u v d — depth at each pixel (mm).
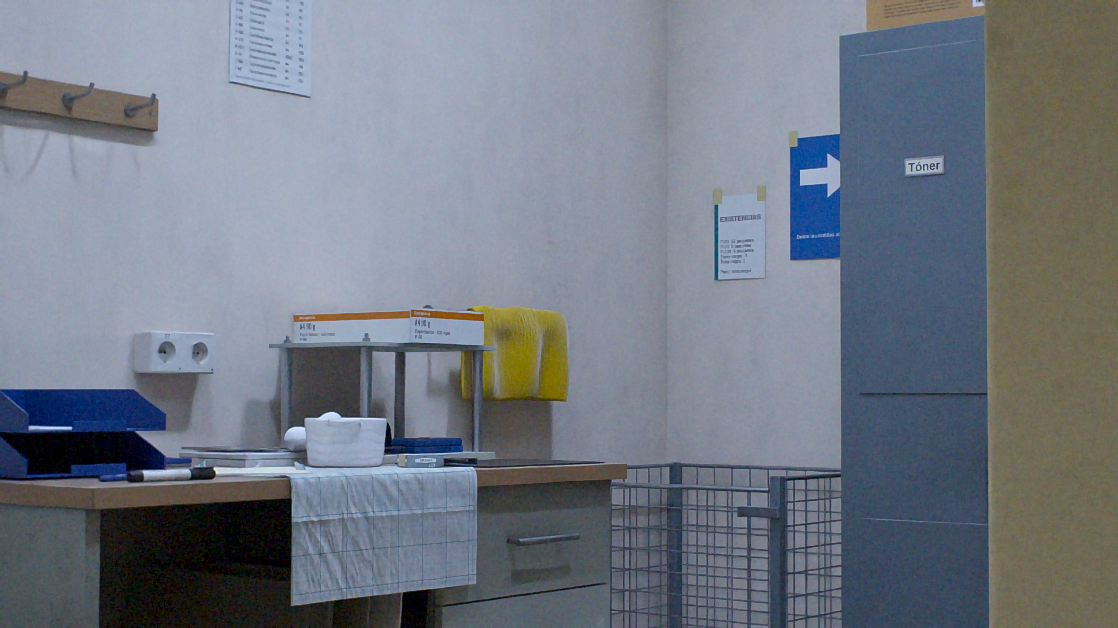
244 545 3110
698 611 4256
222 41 3206
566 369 3853
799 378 4104
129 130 3031
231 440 3198
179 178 3117
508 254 3856
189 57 3143
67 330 2916
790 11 4161
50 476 2427
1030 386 400
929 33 3489
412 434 3590
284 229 3318
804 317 4102
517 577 2963
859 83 3581
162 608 2875
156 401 3062
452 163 3714
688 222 4322
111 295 2990
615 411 4164
